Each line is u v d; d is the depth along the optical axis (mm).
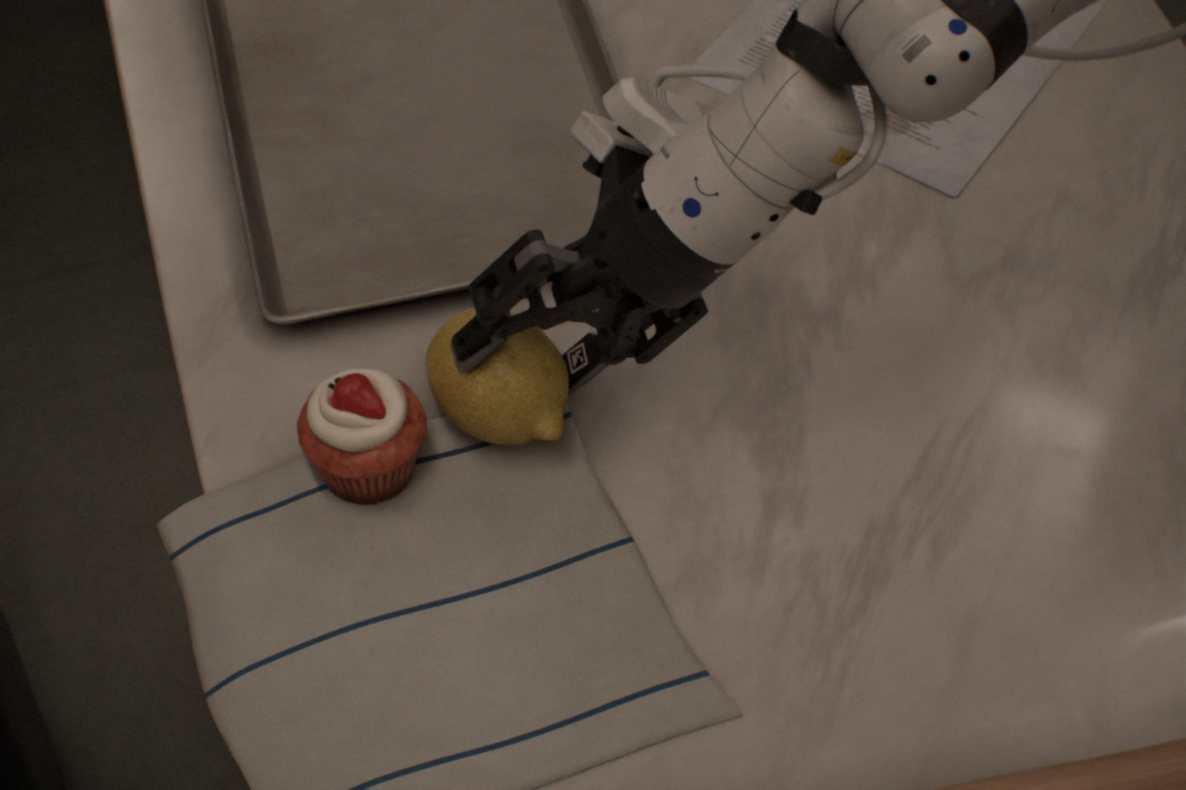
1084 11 1563
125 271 2555
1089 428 1319
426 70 1524
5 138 2703
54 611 2249
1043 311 1379
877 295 1389
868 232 1424
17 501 2341
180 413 2418
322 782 1168
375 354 1362
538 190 1449
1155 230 1424
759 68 1155
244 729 1190
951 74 1084
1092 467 1300
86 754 2139
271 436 1321
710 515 1281
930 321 1375
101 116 2725
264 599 1243
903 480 1296
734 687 1206
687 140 1175
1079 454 1306
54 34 2828
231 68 1526
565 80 1516
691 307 1279
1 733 1733
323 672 1213
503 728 1190
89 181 2651
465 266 1406
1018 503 1284
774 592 1246
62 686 2190
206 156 1475
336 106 1503
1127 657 1214
